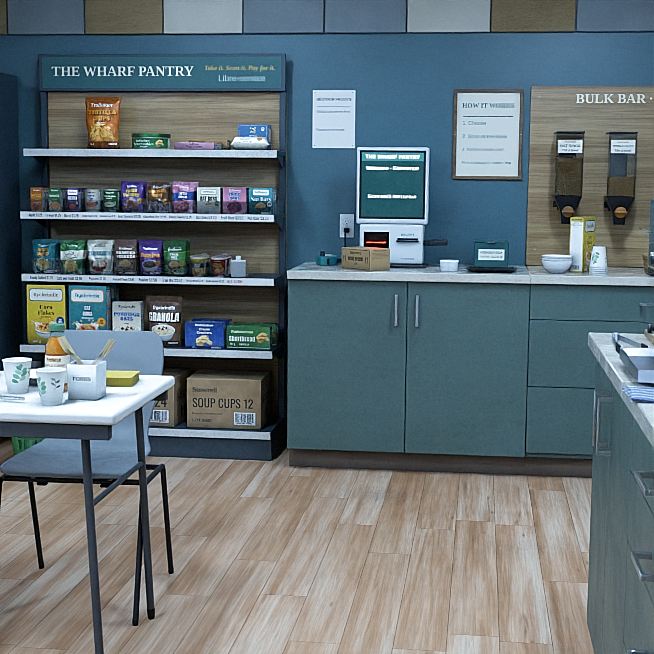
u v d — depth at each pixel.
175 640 3.516
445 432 5.469
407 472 5.559
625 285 5.269
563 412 5.391
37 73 6.117
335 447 5.541
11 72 6.133
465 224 5.939
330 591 3.946
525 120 5.844
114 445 3.962
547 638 3.558
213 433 5.760
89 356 4.065
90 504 3.139
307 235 6.044
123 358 4.054
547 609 3.799
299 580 4.051
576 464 5.491
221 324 5.784
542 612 3.772
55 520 4.730
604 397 2.887
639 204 5.807
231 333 5.784
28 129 6.157
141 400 3.288
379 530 4.637
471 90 5.843
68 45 6.080
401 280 5.387
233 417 5.796
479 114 5.863
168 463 5.690
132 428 4.014
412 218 5.717
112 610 3.754
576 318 5.335
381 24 5.851
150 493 5.147
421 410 5.470
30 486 4.021
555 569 4.191
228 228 6.054
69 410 3.085
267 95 5.950
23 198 6.204
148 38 6.025
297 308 5.485
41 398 3.145
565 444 5.407
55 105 6.089
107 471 3.637
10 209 6.056
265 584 4.008
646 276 5.303
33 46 6.103
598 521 3.157
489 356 5.403
